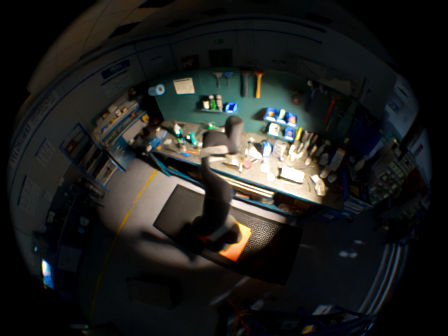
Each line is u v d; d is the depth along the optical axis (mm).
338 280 872
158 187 2325
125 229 1868
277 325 452
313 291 945
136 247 1672
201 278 1384
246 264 1440
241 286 1264
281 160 1215
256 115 1299
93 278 1122
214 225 408
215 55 2660
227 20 1434
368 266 666
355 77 1077
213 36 2057
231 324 882
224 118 1540
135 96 2535
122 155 2452
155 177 2474
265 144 1225
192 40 2283
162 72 2904
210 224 409
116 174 2726
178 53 2811
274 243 1546
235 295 1187
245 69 843
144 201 2180
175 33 1976
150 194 2255
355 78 1100
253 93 1101
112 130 2331
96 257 1459
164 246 1687
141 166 2725
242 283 1289
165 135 1760
